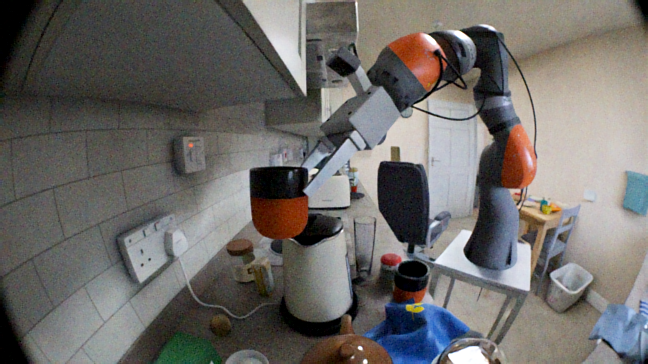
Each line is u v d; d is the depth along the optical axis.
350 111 0.277
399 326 0.316
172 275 0.347
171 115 0.365
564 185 1.239
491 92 0.467
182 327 0.311
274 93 0.419
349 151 0.270
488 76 0.431
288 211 0.251
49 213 0.076
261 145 1.010
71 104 0.102
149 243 0.268
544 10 0.585
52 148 0.080
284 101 1.047
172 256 0.328
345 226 0.913
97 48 0.069
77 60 0.058
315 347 0.225
